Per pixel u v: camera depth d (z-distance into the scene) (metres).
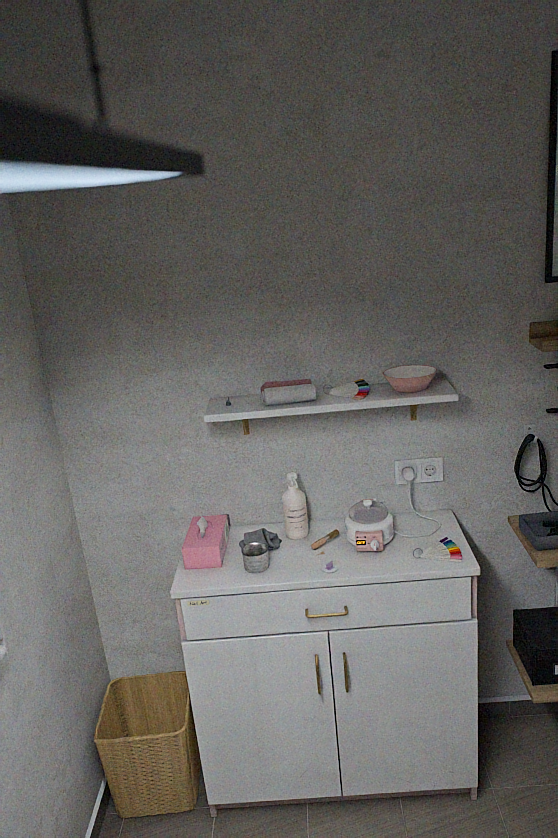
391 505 2.247
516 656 2.312
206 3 1.779
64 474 2.197
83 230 1.967
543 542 2.013
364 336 2.064
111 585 2.352
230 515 2.262
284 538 2.153
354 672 2.017
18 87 1.846
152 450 2.188
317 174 1.915
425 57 1.818
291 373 2.103
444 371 2.098
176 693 2.422
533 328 2.041
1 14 1.790
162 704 2.433
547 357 2.082
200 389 2.121
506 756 2.348
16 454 1.853
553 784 2.230
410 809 2.189
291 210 1.946
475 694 2.041
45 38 1.808
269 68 1.828
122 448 2.187
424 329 2.056
